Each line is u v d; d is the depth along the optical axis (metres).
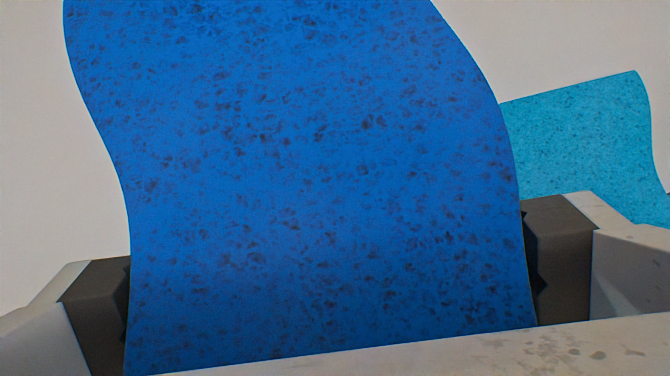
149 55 0.094
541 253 0.081
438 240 0.081
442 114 0.086
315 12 0.093
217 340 0.080
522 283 0.078
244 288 0.082
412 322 0.078
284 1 0.095
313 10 0.093
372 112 0.087
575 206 0.087
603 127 0.239
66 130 0.290
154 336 0.081
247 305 0.081
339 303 0.080
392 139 0.086
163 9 0.097
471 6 0.275
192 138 0.089
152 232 0.086
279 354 0.079
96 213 0.292
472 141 0.084
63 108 0.289
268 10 0.094
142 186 0.088
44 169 0.292
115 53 0.095
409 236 0.081
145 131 0.091
